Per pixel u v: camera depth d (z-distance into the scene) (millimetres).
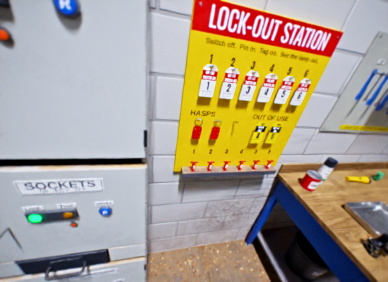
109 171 398
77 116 316
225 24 647
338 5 719
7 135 307
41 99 288
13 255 483
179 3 601
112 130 345
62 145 340
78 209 442
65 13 232
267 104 884
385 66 931
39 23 237
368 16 772
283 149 1132
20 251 480
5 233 432
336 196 1113
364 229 917
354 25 781
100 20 250
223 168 1018
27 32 240
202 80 722
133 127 352
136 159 865
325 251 936
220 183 1181
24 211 407
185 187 1125
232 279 1411
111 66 284
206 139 921
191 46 662
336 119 1072
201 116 839
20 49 248
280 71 800
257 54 734
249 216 1511
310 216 1023
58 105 299
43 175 366
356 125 1144
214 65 700
